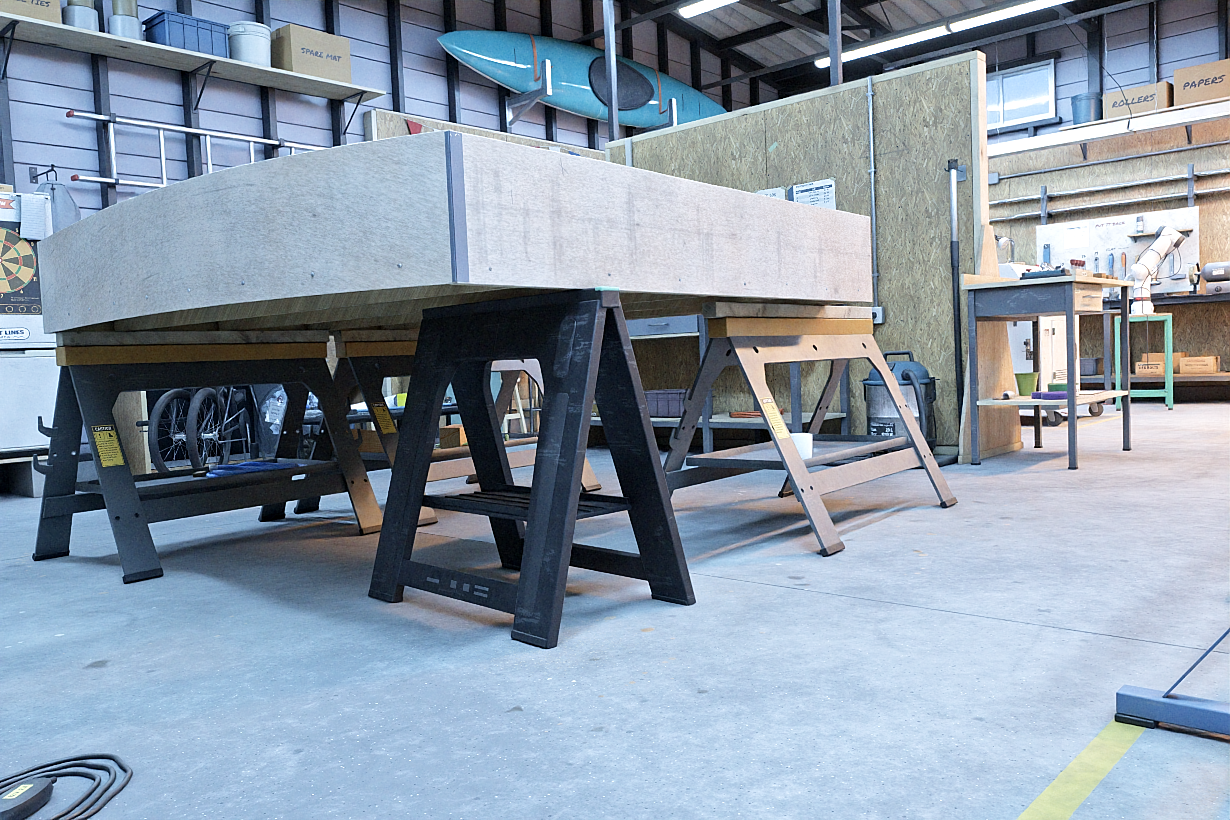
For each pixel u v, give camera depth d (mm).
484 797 1265
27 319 4718
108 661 1952
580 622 2091
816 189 5357
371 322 3396
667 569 2199
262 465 3449
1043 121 8945
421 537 3221
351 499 3334
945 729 1423
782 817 1176
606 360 2103
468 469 3748
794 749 1375
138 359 3000
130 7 5383
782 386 5597
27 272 4714
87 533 3612
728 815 1187
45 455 4833
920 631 1917
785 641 1890
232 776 1366
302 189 1901
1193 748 1321
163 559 3027
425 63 7273
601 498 2258
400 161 1798
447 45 7000
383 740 1474
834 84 5267
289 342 3423
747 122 5633
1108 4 8500
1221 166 8013
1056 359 6596
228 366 3223
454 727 1515
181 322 2795
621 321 2050
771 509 3484
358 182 1838
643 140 6172
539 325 2132
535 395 7897
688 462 3020
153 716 1623
